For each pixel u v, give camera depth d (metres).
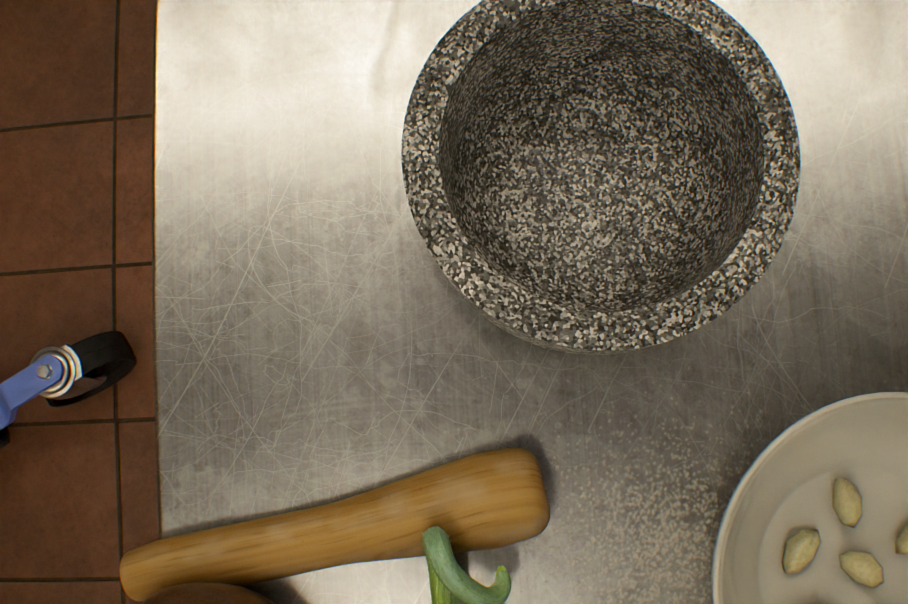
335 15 0.513
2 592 1.312
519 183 0.475
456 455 0.483
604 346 0.388
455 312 0.492
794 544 0.450
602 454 0.481
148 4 1.419
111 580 1.312
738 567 0.442
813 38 0.507
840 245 0.492
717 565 0.413
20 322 1.361
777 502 0.461
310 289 0.495
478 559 0.476
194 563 0.451
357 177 0.502
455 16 0.512
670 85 0.454
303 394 0.488
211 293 0.496
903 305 0.488
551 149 0.477
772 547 0.462
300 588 0.476
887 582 0.458
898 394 0.421
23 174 1.389
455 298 0.493
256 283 0.496
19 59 1.413
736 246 0.393
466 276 0.390
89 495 1.328
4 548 1.320
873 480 0.464
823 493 0.464
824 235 0.493
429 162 0.398
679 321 0.386
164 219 0.501
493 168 0.472
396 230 0.498
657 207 0.471
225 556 0.450
